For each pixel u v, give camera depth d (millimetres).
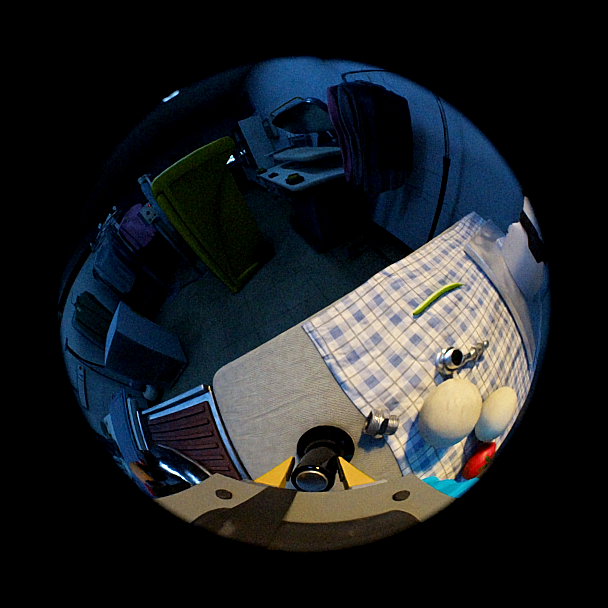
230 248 1258
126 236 990
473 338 121
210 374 1159
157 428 167
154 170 2137
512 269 97
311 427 134
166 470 74
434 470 57
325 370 163
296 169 1000
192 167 606
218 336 1330
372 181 638
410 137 340
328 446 97
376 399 133
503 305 111
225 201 989
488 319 119
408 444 95
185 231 849
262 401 160
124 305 800
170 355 1074
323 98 525
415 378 130
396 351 151
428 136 313
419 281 181
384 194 1054
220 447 147
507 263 110
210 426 167
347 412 135
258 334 1241
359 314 183
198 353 1295
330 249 1500
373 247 1211
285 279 1448
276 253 1666
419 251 203
